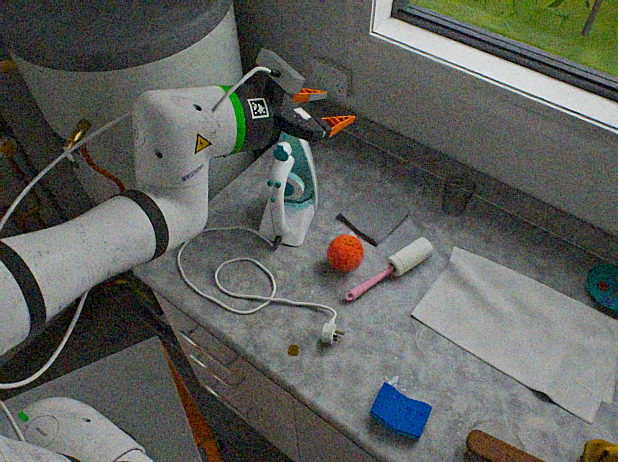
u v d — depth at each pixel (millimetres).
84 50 993
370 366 1040
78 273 603
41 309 557
